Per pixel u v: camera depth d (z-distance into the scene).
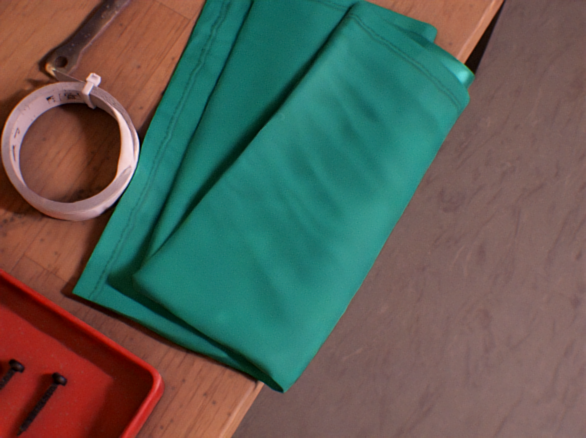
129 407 0.480
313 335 0.486
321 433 1.266
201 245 0.496
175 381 0.487
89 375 0.484
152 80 0.530
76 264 0.502
